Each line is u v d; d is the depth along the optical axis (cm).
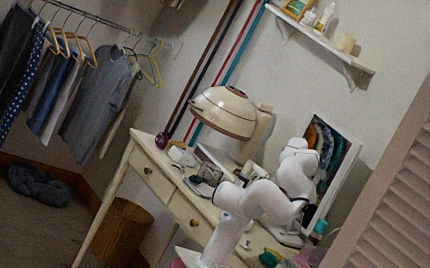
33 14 523.1
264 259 388.0
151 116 564.0
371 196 195.1
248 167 446.8
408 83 420.2
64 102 532.5
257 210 351.8
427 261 183.9
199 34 548.6
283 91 481.7
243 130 458.6
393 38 433.7
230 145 502.4
